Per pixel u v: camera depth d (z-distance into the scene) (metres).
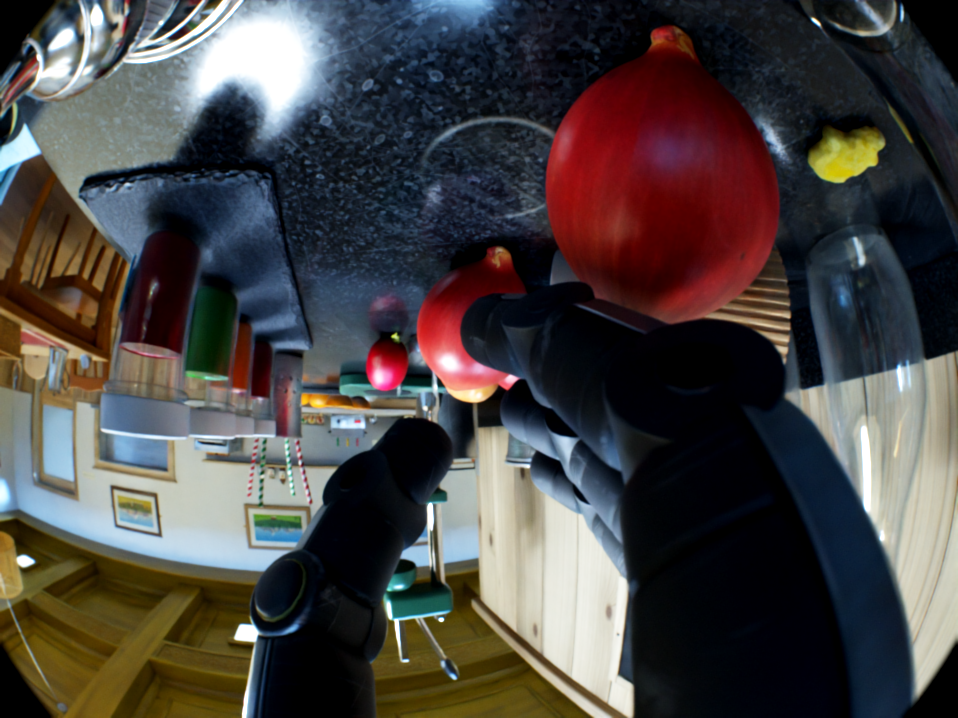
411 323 0.316
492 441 1.021
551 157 0.079
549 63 0.074
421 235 0.171
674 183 0.054
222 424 0.163
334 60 0.067
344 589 0.069
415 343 0.352
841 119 0.053
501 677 1.774
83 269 0.805
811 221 0.124
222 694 1.013
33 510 1.224
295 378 0.412
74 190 0.064
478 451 1.109
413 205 0.145
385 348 0.338
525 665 1.887
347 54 0.066
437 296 0.184
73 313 1.797
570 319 0.059
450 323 0.177
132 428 0.085
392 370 0.344
